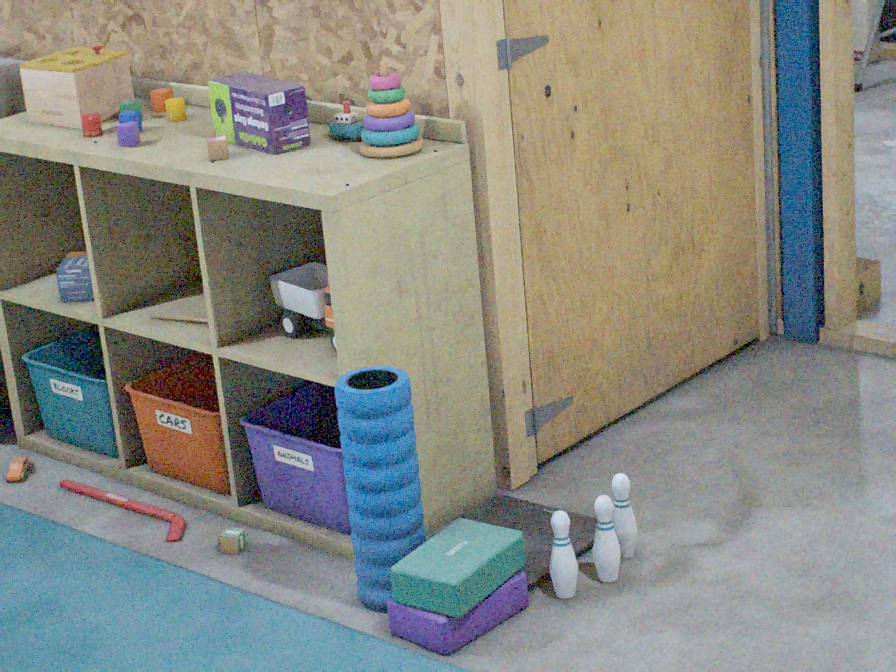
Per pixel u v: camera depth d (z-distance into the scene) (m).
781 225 4.744
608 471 4.204
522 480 4.169
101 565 3.978
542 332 4.146
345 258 3.666
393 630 3.603
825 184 4.640
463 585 3.484
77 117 4.255
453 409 3.985
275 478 4.027
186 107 4.366
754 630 3.519
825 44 4.518
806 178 4.650
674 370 4.555
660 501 4.046
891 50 7.458
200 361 4.427
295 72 4.181
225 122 4.023
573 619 3.613
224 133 4.040
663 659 3.451
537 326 4.130
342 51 4.066
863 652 3.415
